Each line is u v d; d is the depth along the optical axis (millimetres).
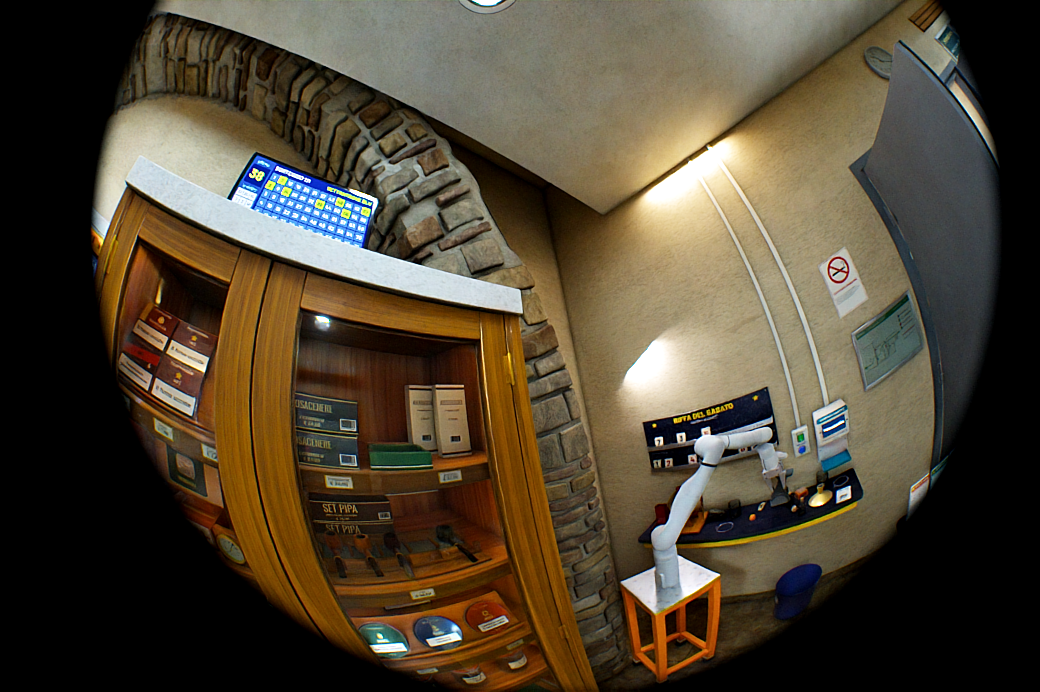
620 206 1931
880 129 430
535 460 415
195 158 432
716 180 1430
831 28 649
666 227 1615
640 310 1584
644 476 1140
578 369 1767
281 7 411
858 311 640
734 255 1249
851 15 488
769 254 1098
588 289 1927
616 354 1602
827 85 876
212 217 178
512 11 788
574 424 892
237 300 192
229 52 416
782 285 1005
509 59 964
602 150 1482
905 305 407
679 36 916
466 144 2058
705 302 1302
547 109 1208
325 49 671
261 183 470
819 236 896
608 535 1047
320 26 580
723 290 1245
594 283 1904
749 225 1220
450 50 874
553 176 1602
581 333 1851
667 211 1639
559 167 1547
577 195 1785
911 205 359
